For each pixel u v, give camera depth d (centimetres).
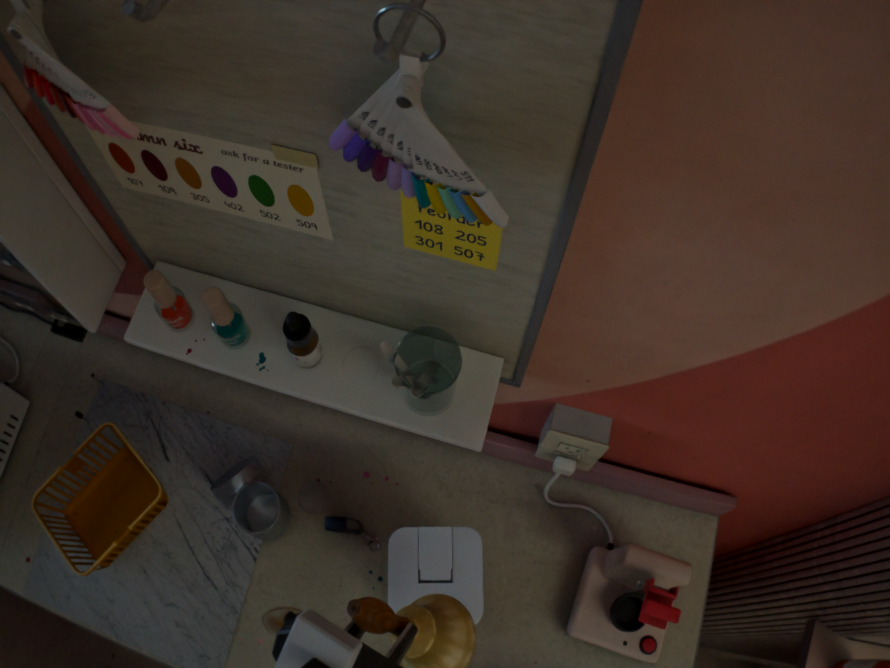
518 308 58.7
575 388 74.7
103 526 93.4
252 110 44.1
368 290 64.0
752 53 30.8
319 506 91.8
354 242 56.5
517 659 89.1
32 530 93.0
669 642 89.9
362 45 36.3
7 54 44.1
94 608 89.3
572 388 74.9
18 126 54.2
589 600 87.8
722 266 47.2
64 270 66.7
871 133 32.3
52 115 50.9
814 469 76.4
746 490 90.1
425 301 62.6
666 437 80.3
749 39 30.2
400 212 50.5
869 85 29.7
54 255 64.4
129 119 48.8
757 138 35.6
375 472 98.3
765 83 32.1
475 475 98.5
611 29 30.8
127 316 100.0
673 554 94.6
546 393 78.4
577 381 72.8
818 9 27.3
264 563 93.0
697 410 70.7
